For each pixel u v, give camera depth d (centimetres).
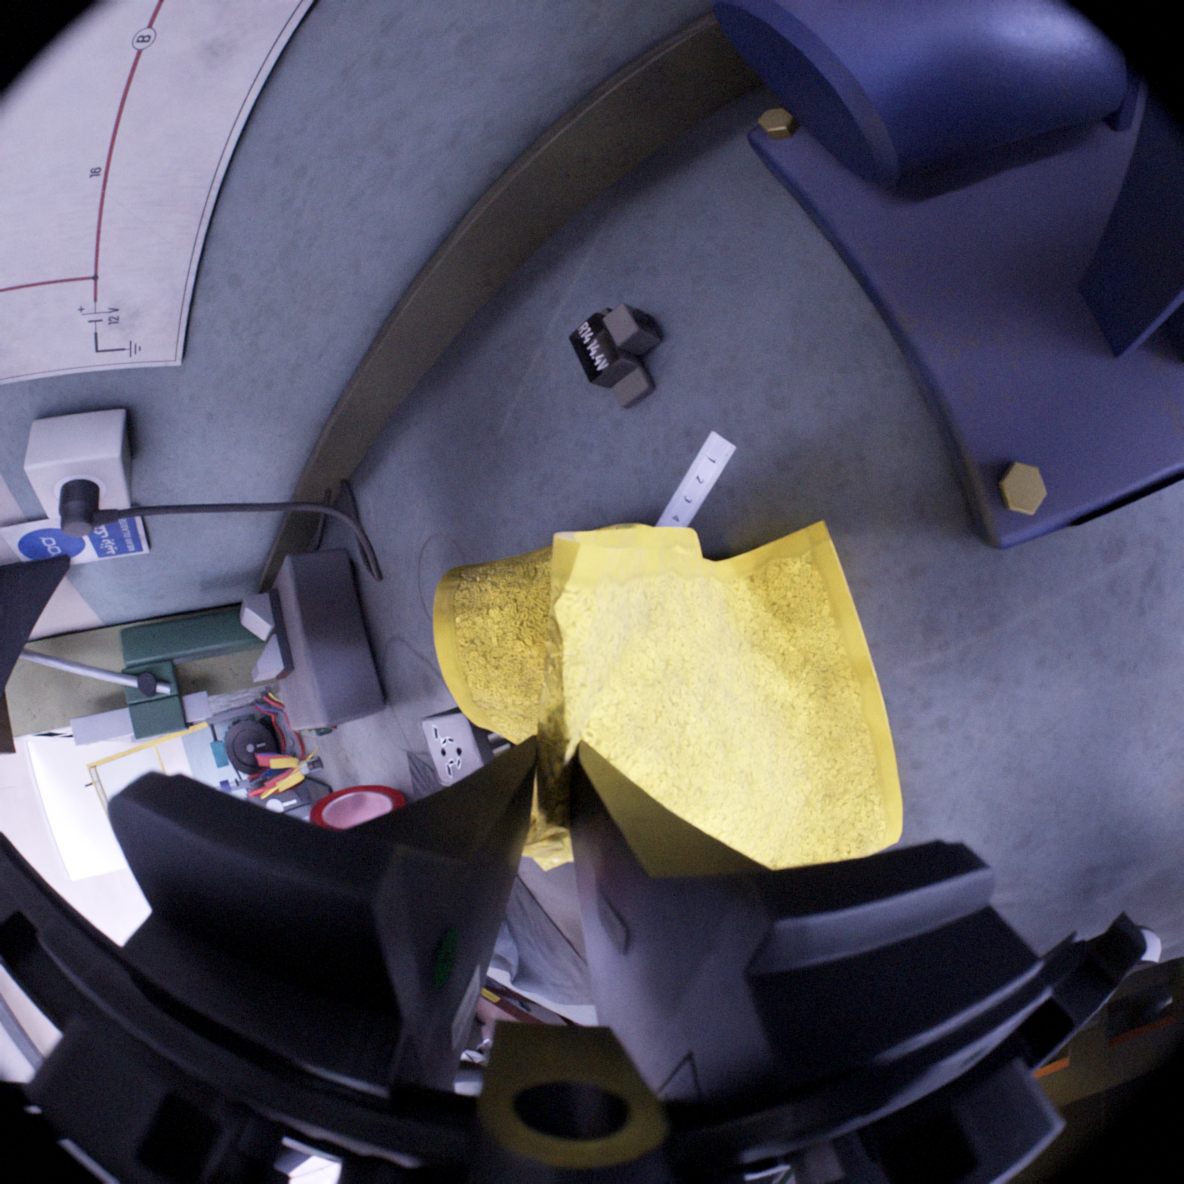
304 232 16.2
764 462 16.7
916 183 7.8
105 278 10.1
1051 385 7.1
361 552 41.2
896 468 13.3
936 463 12.3
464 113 12.8
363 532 36.0
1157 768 5.8
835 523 15.2
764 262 14.8
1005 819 10.8
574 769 9.7
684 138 15.2
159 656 46.5
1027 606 10.5
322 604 40.0
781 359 15.4
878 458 13.7
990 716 11.6
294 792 89.3
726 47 9.3
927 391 10.6
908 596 13.7
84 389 15.3
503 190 17.3
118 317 12.8
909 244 8.9
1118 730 7.6
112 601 44.8
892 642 14.2
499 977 40.8
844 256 11.3
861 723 14.8
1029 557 10.3
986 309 7.9
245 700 94.5
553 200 18.8
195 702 50.4
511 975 34.1
